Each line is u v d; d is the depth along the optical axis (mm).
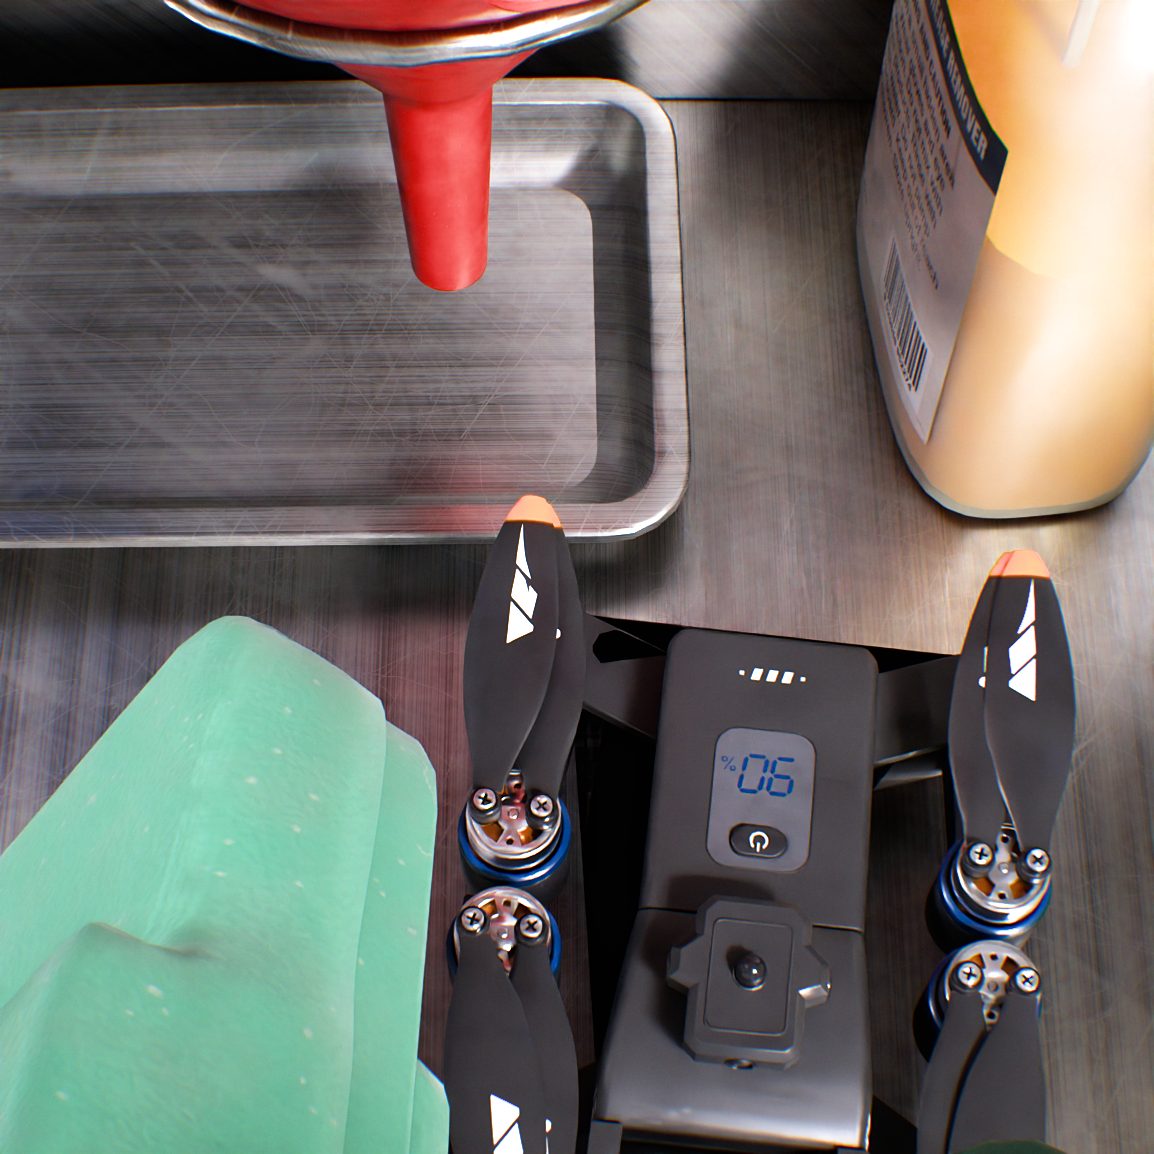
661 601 498
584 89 535
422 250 467
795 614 496
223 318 527
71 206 542
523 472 508
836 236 543
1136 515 508
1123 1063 450
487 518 482
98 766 98
